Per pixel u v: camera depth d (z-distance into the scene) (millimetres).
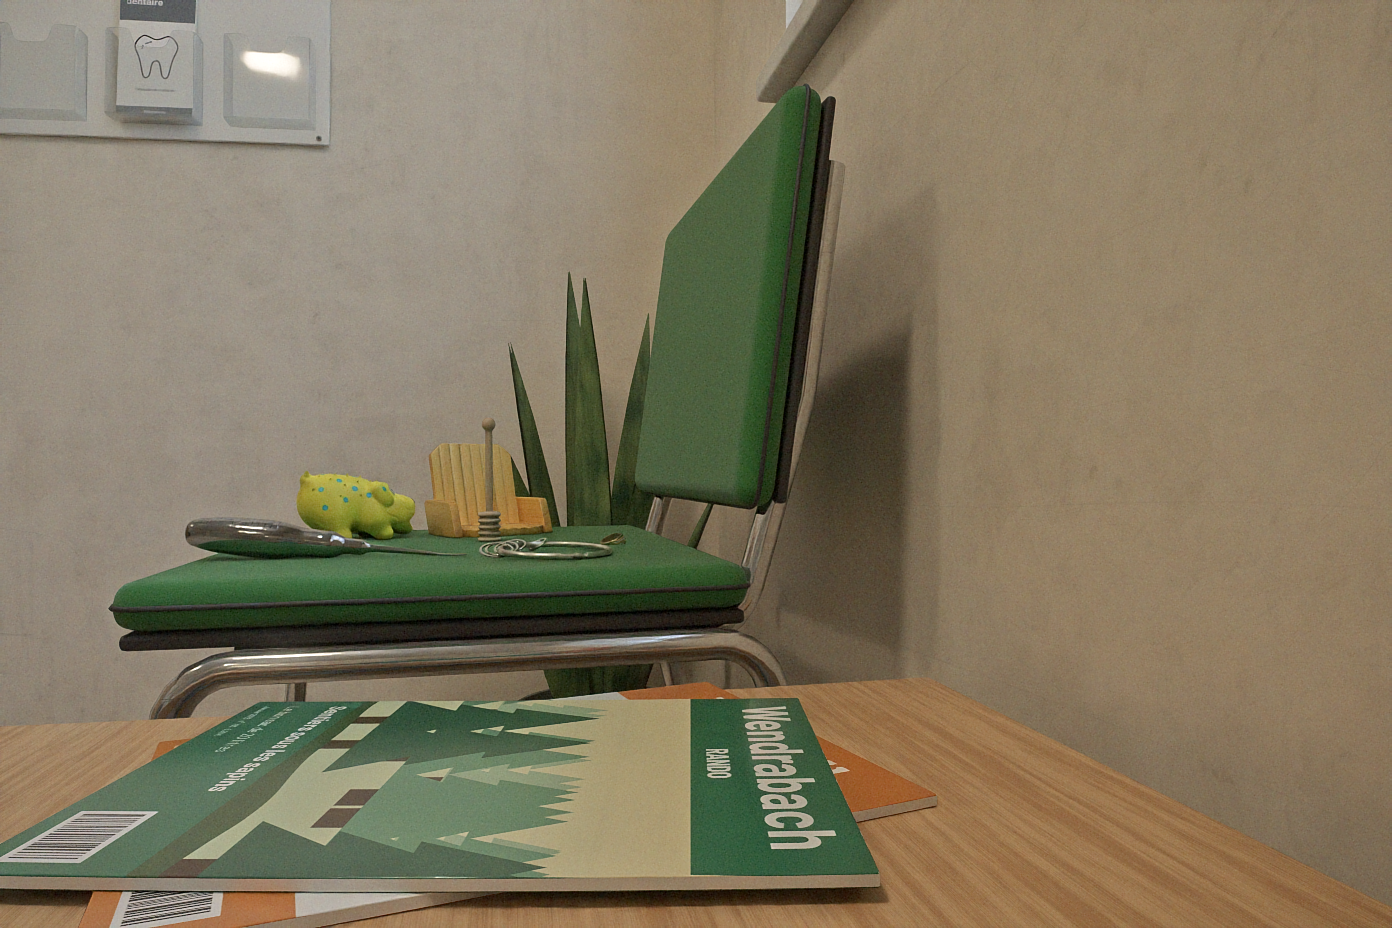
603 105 1392
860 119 806
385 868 278
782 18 1046
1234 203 378
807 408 650
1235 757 380
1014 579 558
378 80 1331
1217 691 391
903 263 718
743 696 527
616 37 1395
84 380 1260
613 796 340
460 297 1354
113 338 1267
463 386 1355
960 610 628
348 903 266
